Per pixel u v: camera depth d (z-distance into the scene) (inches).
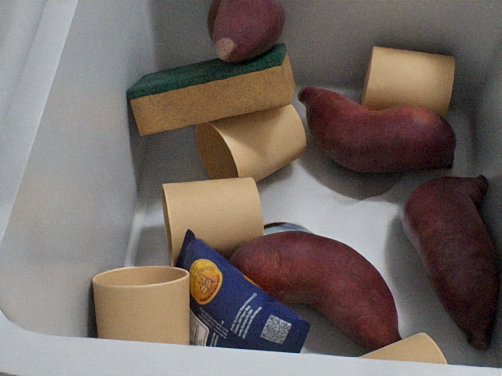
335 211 35.84
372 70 36.49
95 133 29.90
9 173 23.33
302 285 30.65
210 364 19.88
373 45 38.36
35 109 24.78
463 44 37.73
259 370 19.79
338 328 32.48
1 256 22.00
